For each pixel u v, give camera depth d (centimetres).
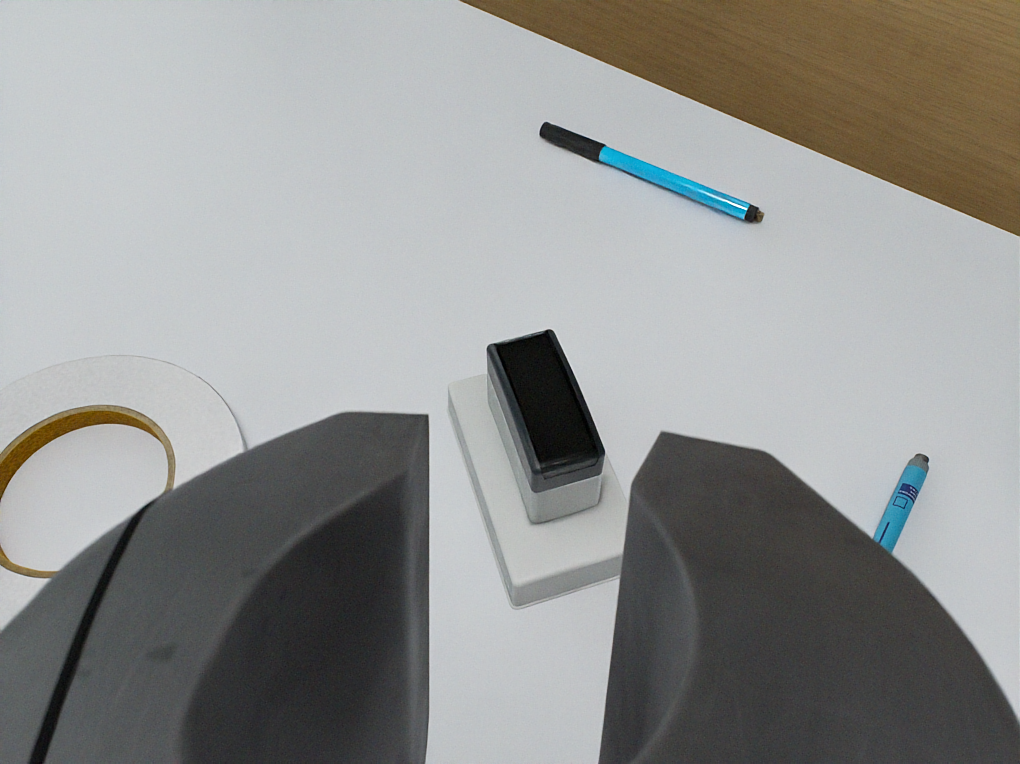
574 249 47.7
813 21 71.4
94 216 48.5
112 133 52.4
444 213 49.1
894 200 50.1
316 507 8.4
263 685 7.5
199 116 53.3
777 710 6.1
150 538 7.7
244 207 49.1
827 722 6.0
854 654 6.7
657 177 49.7
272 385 42.4
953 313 45.5
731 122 53.7
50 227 48.0
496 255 47.3
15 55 56.3
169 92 54.5
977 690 6.4
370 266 46.8
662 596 8.3
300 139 52.3
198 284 45.9
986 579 37.4
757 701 6.1
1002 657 35.5
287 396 42.1
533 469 31.9
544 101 54.6
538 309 45.3
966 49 65.9
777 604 7.3
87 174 50.4
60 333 44.0
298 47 57.3
